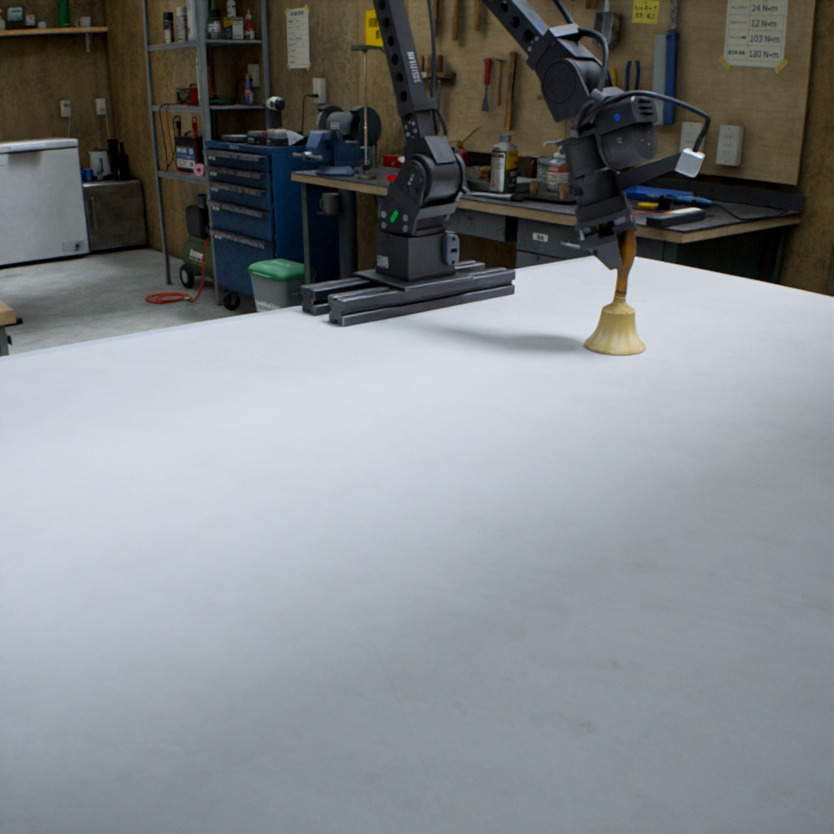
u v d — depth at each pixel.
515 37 1.065
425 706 0.473
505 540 0.645
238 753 0.438
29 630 0.534
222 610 0.557
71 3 5.972
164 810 0.401
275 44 4.513
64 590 0.578
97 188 6.073
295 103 4.499
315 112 4.378
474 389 0.966
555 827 0.395
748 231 2.353
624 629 0.541
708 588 0.586
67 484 0.730
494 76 3.315
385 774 0.426
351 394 0.947
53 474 0.749
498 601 0.569
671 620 0.550
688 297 1.393
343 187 3.230
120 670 0.499
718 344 1.140
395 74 1.225
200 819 0.397
